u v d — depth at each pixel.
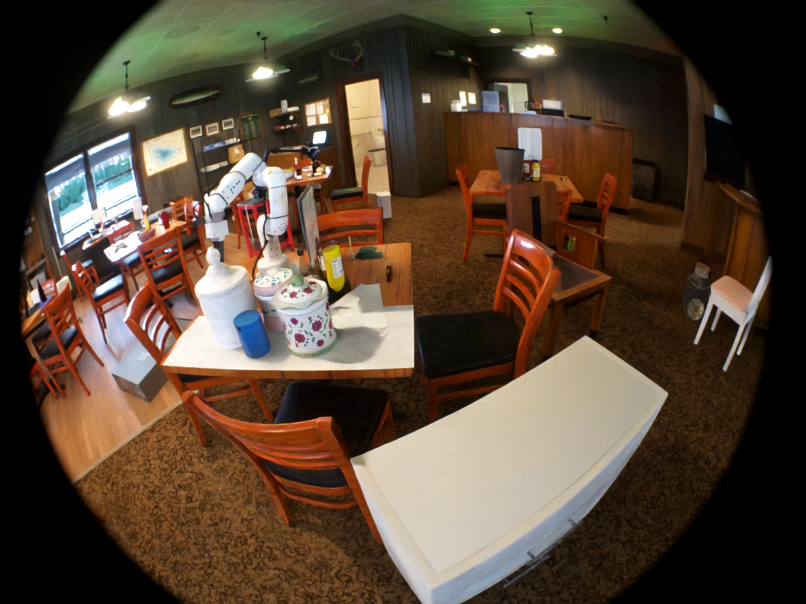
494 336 1.467
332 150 5.833
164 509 1.141
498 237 3.687
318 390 1.278
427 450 0.690
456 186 5.881
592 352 0.881
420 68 4.520
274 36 3.989
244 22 2.933
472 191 2.568
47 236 3.061
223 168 5.364
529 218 2.022
